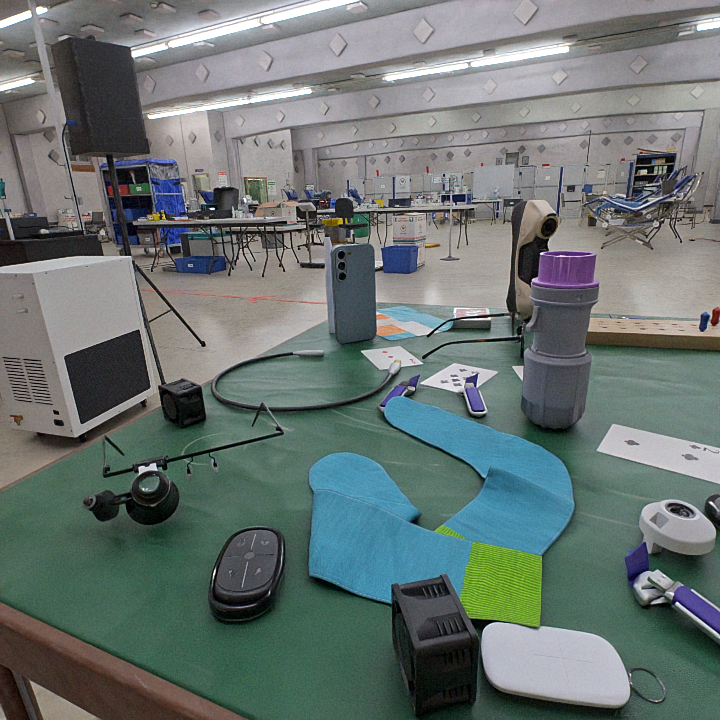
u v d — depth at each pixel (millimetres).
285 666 234
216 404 543
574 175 16031
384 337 772
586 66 12144
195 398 491
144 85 11891
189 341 3444
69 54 2258
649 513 300
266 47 10164
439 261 7086
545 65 12541
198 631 255
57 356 1802
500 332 778
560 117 17382
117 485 392
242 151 18735
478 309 873
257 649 243
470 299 4448
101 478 403
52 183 16323
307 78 10267
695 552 280
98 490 386
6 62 10767
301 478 391
